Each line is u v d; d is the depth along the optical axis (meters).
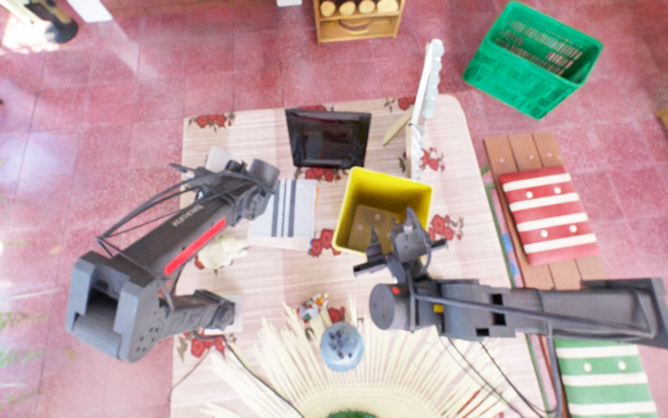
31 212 1.571
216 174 0.432
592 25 1.958
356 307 0.719
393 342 0.697
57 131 1.713
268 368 0.678
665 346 0.344
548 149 1.191
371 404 0.657
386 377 0.674
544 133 1.212
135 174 1.637
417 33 1.933
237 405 0.658
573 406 0.905
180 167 0.538
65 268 1.487
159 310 0.349
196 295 0.554
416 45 1.904
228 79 1.823
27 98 1.778
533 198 1.093
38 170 1.642
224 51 1.886
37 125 1.725
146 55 1.874
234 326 0.693
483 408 0.657
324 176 0.819
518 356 0.687
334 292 0.729
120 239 1.532
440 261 0.752
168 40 1.912
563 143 1.701
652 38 1.927
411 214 0.375
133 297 0.304
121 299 0.307
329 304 0.721
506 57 1.555
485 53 1.601
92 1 1.832
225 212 0.451
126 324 0.313
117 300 0.349
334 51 1.888
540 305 0.350
